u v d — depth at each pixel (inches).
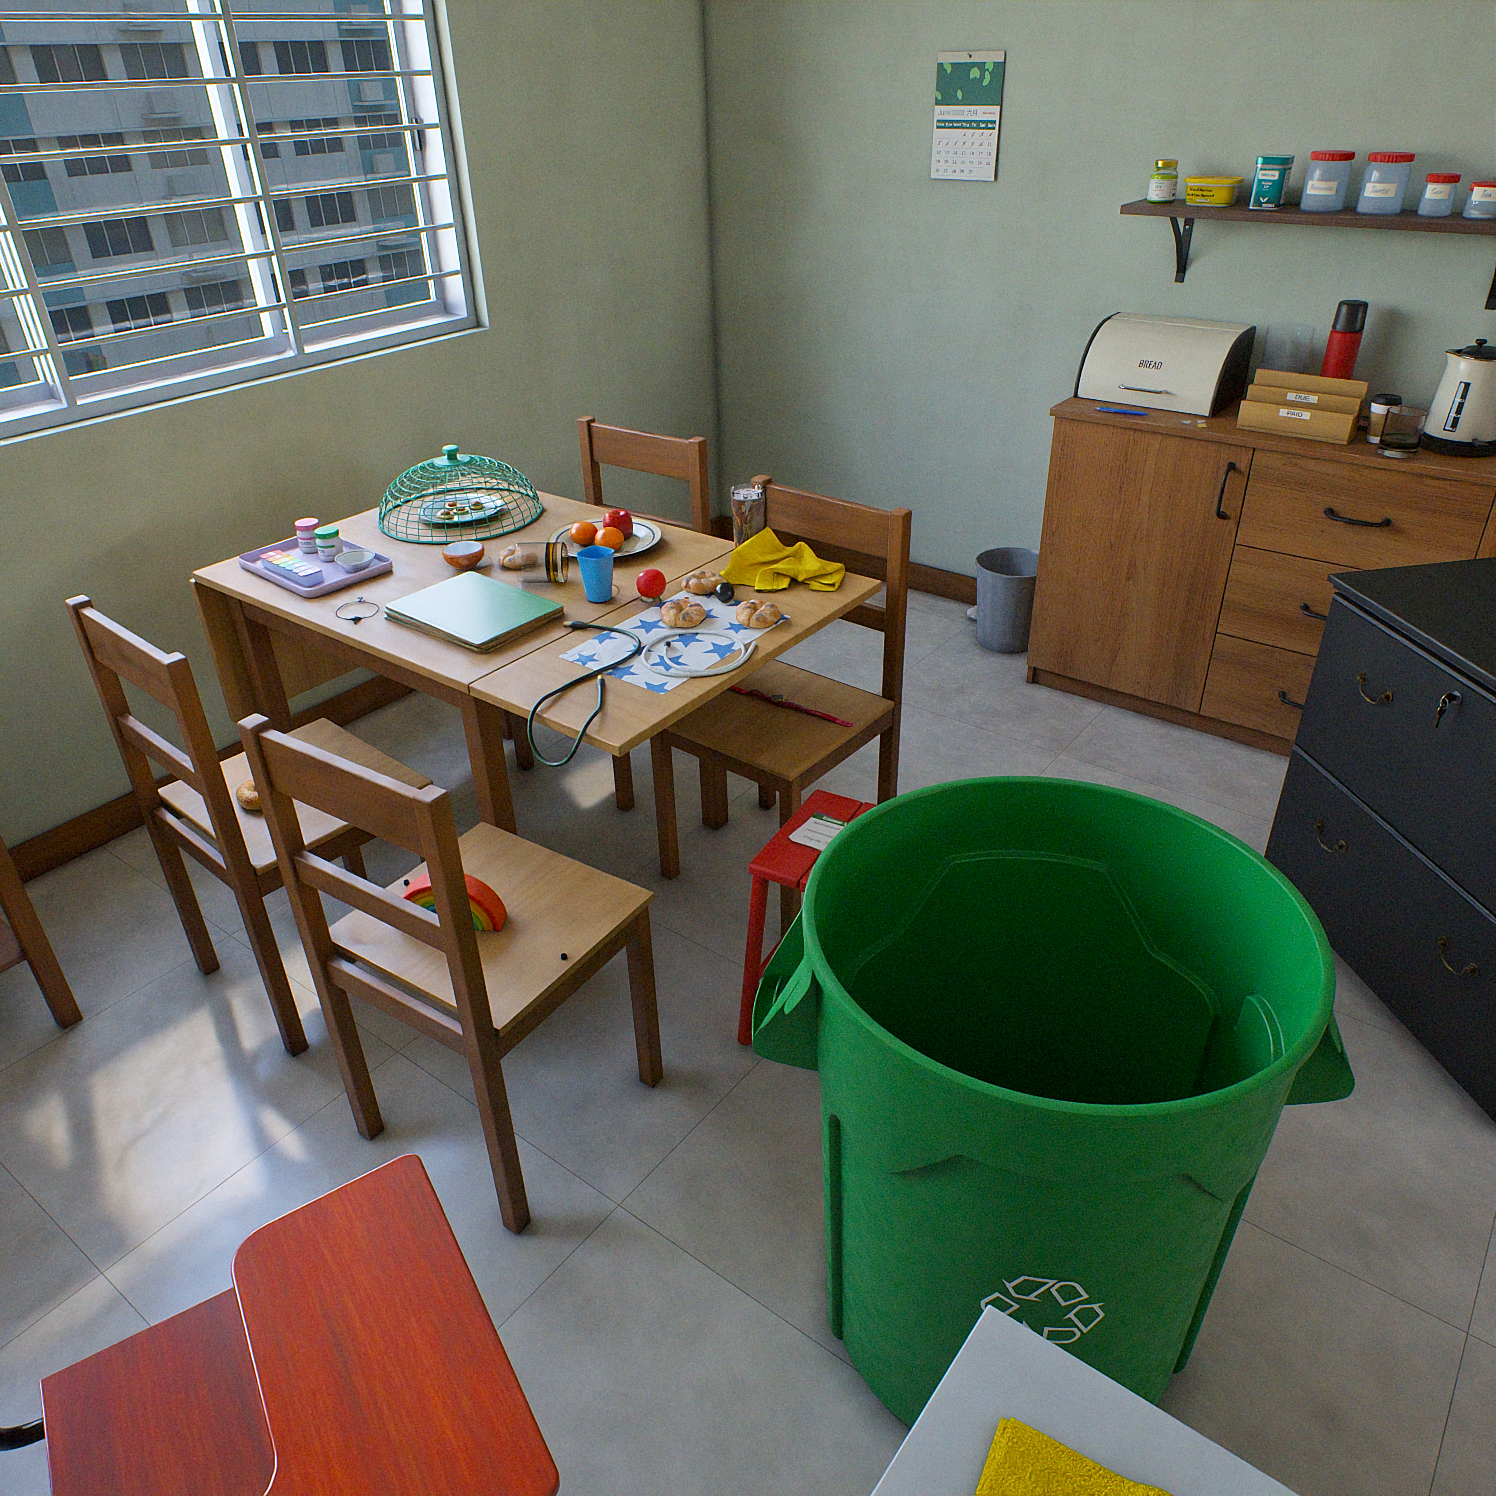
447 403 132.38
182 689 72.86
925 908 67.52
